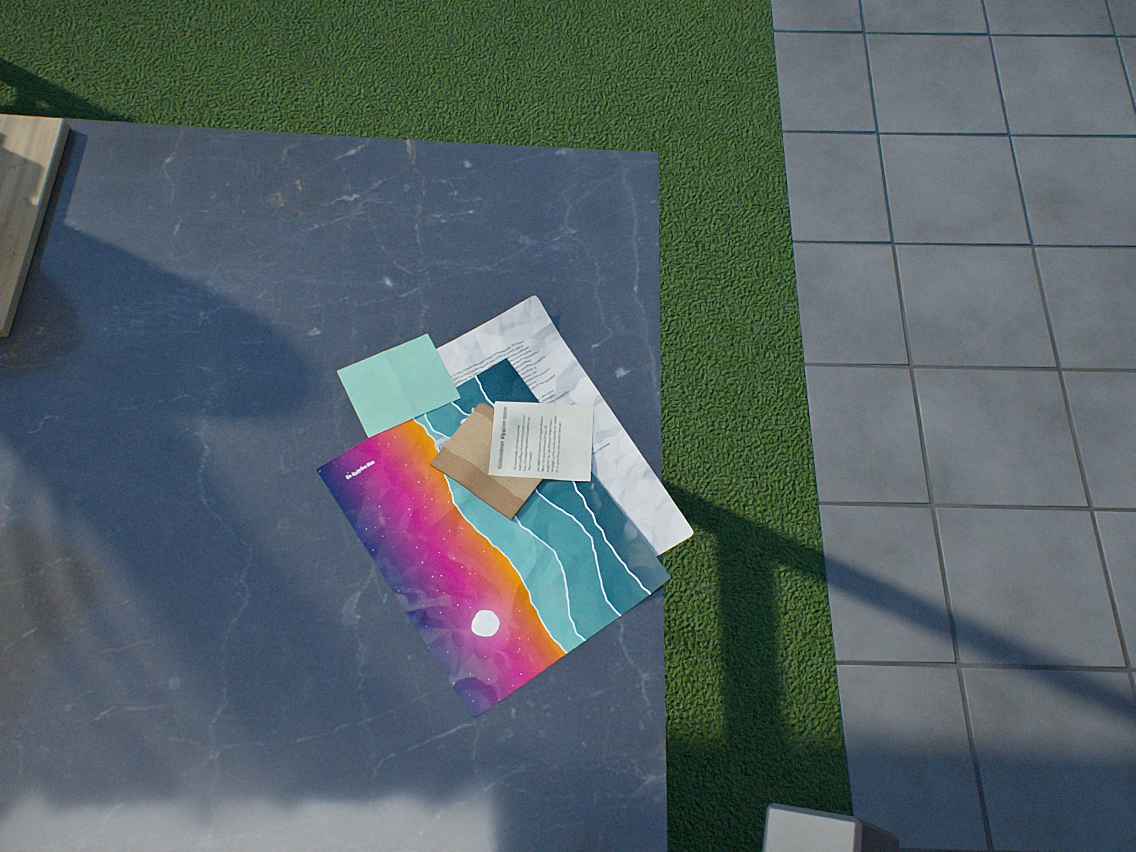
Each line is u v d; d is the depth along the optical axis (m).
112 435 0.924
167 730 0.818
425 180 1.062
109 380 0.947
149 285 0.992
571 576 0.884
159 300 0.985
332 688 0.836
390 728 0.825
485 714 0.832
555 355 0.979
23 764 0.803
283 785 0.803
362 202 1.046
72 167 1.047
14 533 0.881
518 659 0.852
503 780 0.811
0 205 1.005
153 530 0.887
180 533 0.887
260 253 1.014
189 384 0.949
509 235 1.037
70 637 0.846
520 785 0.810
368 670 0.844
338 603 0.866
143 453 0.917
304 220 1.033
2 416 0.927
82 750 0.809
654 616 0.873
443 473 0.917
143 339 0.967
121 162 1.052
